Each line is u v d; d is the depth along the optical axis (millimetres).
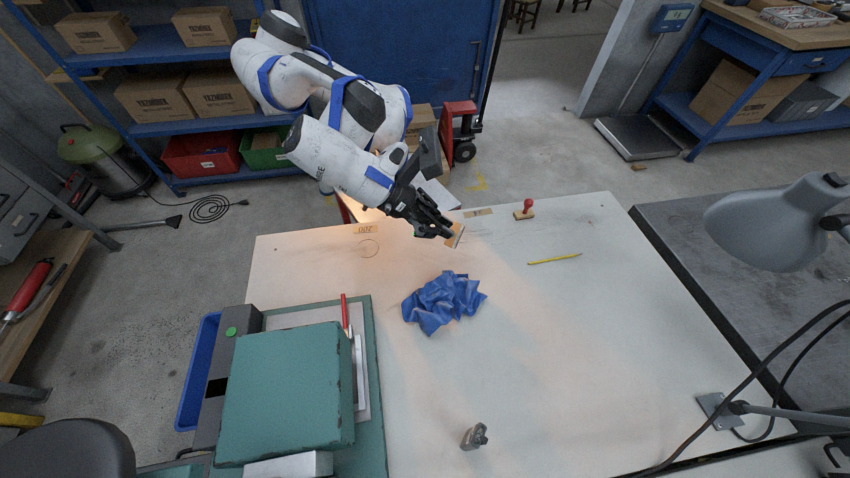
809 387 626
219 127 1777
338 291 750
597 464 548
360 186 506
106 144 1819
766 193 463
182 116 1787
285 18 700
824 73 2374
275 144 2093
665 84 2498
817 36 1713
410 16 2040
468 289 720
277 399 411
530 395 614
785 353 666
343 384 444
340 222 1993
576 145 2496
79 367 1449
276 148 1989
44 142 2045
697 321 709
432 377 633
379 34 2093
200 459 655
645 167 2325
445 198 1190
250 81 621
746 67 2283
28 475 134
